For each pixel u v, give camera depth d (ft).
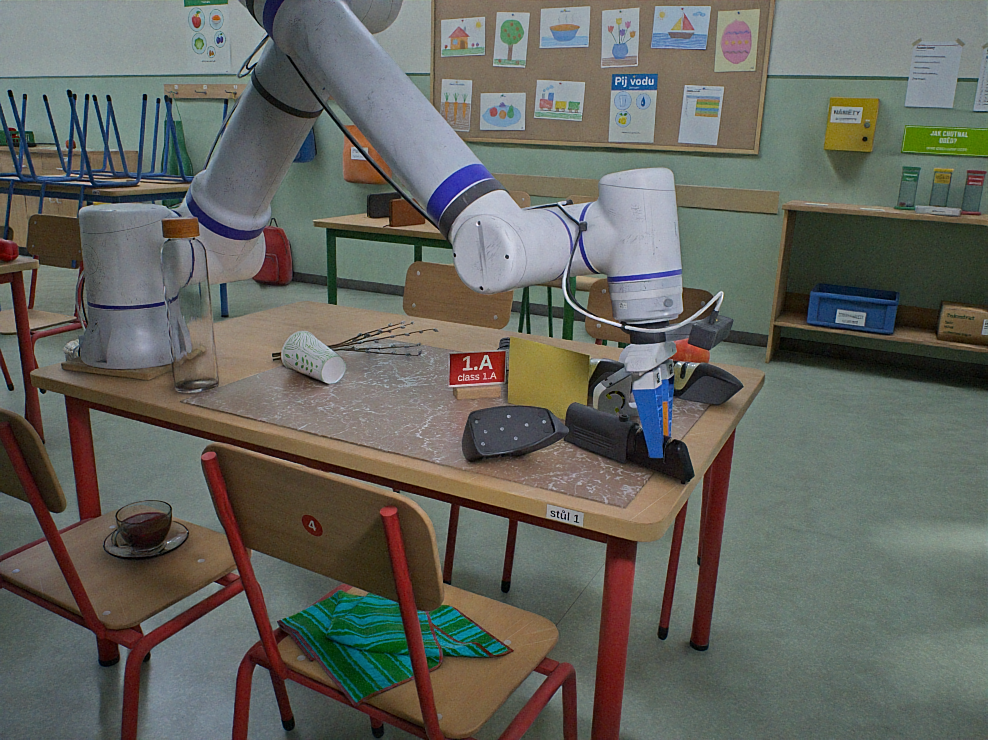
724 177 14.274
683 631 6.144
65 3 20.486
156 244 4.830
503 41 15.459
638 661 5.774
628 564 3.486
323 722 5.068
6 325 9.350
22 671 5.403
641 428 3.772
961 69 12.293
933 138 12.672
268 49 4.404
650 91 14.457
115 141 20.826
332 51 3.578
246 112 4.598
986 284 12.836
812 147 13.515
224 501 3.156
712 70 13.903
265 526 3.189
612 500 3.426
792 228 13.694
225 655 5.671
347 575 3.067
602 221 3.512
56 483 3.423
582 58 14.863
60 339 13.549
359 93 3.528
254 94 4.528
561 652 5.848
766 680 5.607
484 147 16.207
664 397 3.717
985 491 8.811
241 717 3.790
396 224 10.567
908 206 12.784
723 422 4.436
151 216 4.769
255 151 4.701
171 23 19.064
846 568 7.125
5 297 16.538
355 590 4.266
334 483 2.836
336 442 3.968
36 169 20.257
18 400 10.577
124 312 4.814
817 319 13.152
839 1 12.815
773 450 9.795
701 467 3.842
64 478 8.345
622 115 14.782
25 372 8.892
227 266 5.283
